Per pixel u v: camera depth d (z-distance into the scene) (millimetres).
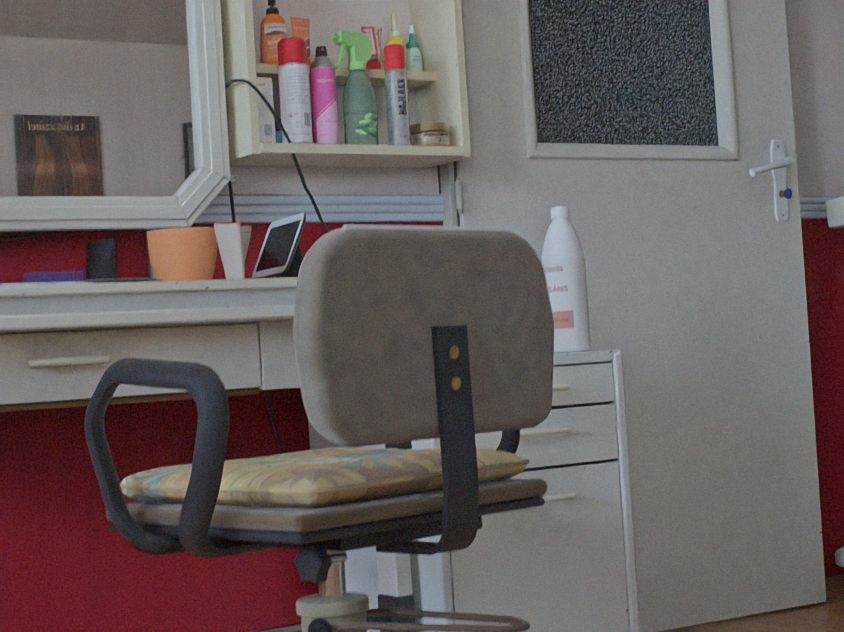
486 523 2729
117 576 2928
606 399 2879
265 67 3044
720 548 3590
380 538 2088
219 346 2606
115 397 2605
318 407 1944
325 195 3190
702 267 3609
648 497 3499
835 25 3994
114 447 2940
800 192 3895
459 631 2166
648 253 3536
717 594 3579
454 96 3197
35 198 2772
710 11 3684
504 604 2738
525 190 3386
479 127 3338
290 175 3163
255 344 2641
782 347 3713
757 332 3679
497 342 2147
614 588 2864
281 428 3121
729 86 3667
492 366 2137
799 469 3718
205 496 1996
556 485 2810
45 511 2864
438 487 2159
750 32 3720
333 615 2207
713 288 3622
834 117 3972
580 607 2823
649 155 3541
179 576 2992
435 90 3256
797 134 3901
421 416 2042
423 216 3307
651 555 3494
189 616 2997
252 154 2945
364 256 1992
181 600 2991
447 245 2094
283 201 3140
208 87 2951
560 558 2806
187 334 2578
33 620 2841
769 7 3754
